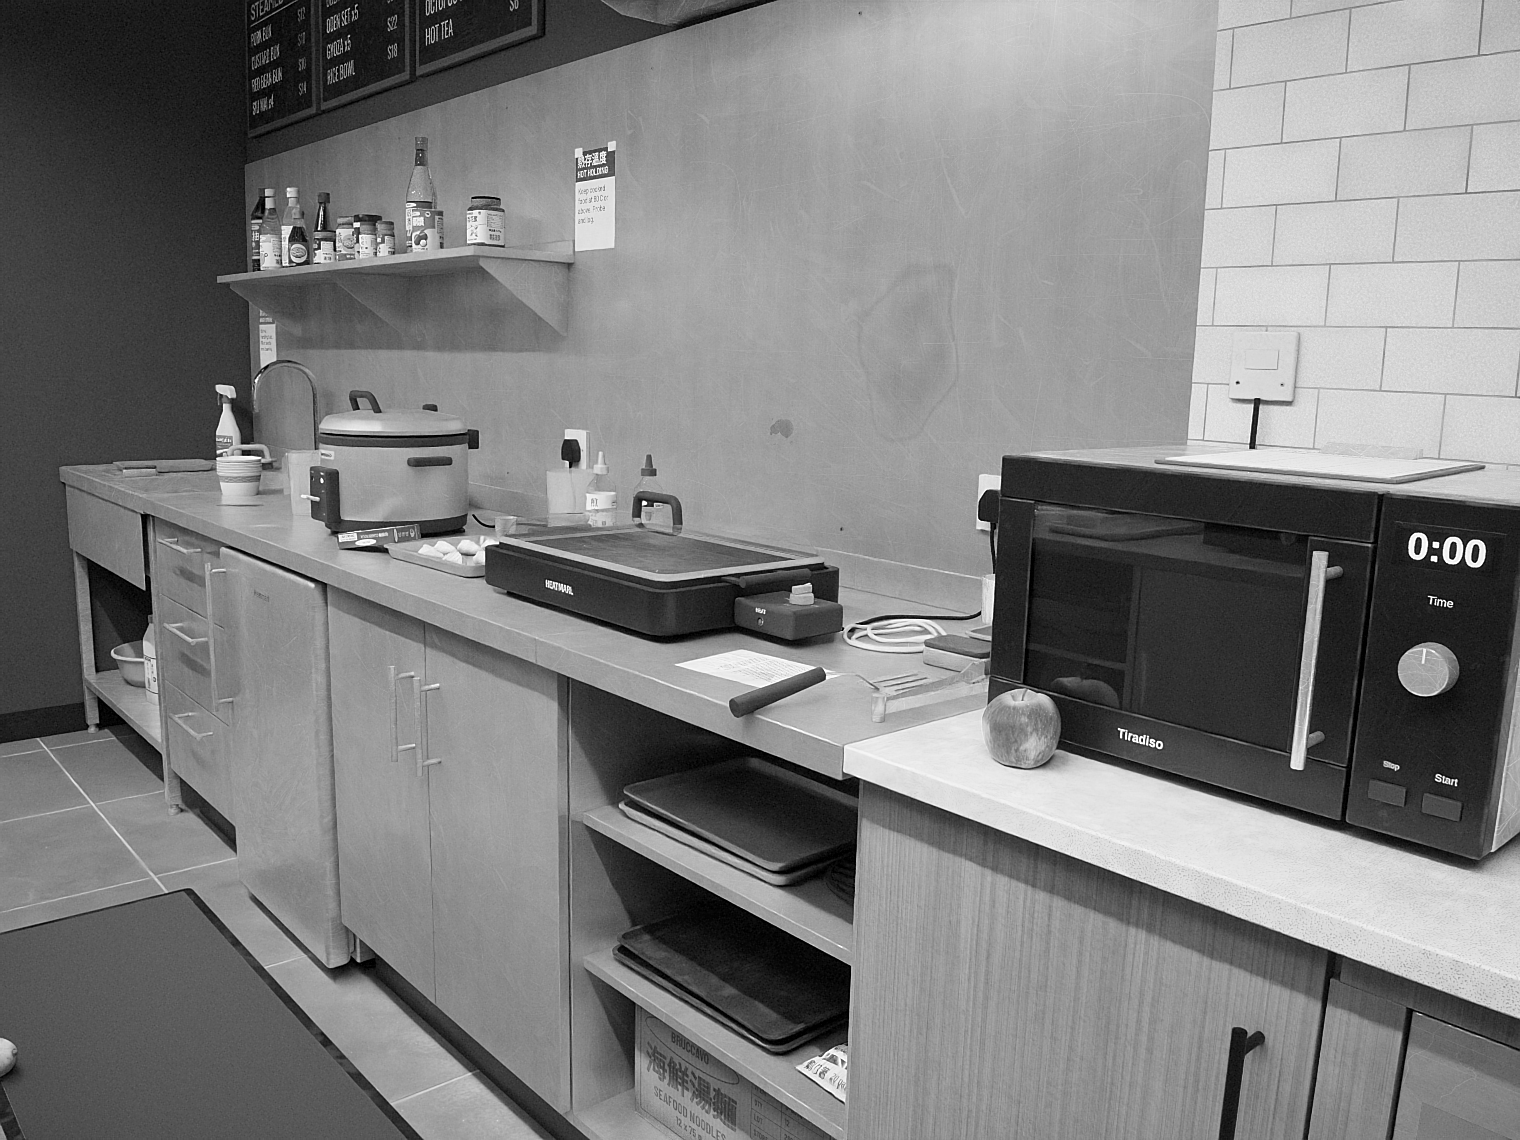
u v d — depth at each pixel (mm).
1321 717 1031
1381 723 993
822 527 2170
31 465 3844
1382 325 1418
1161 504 1127
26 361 3790
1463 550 932
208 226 4096
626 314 2550
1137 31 1618
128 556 3348
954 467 1932
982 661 1505
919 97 1910
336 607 2301
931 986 1233
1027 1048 1146
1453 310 1357
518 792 1837
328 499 2510
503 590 2022
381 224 2980
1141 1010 1047
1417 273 1382
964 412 1906
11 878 2907
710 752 1931
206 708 2998
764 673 1529
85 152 3809
